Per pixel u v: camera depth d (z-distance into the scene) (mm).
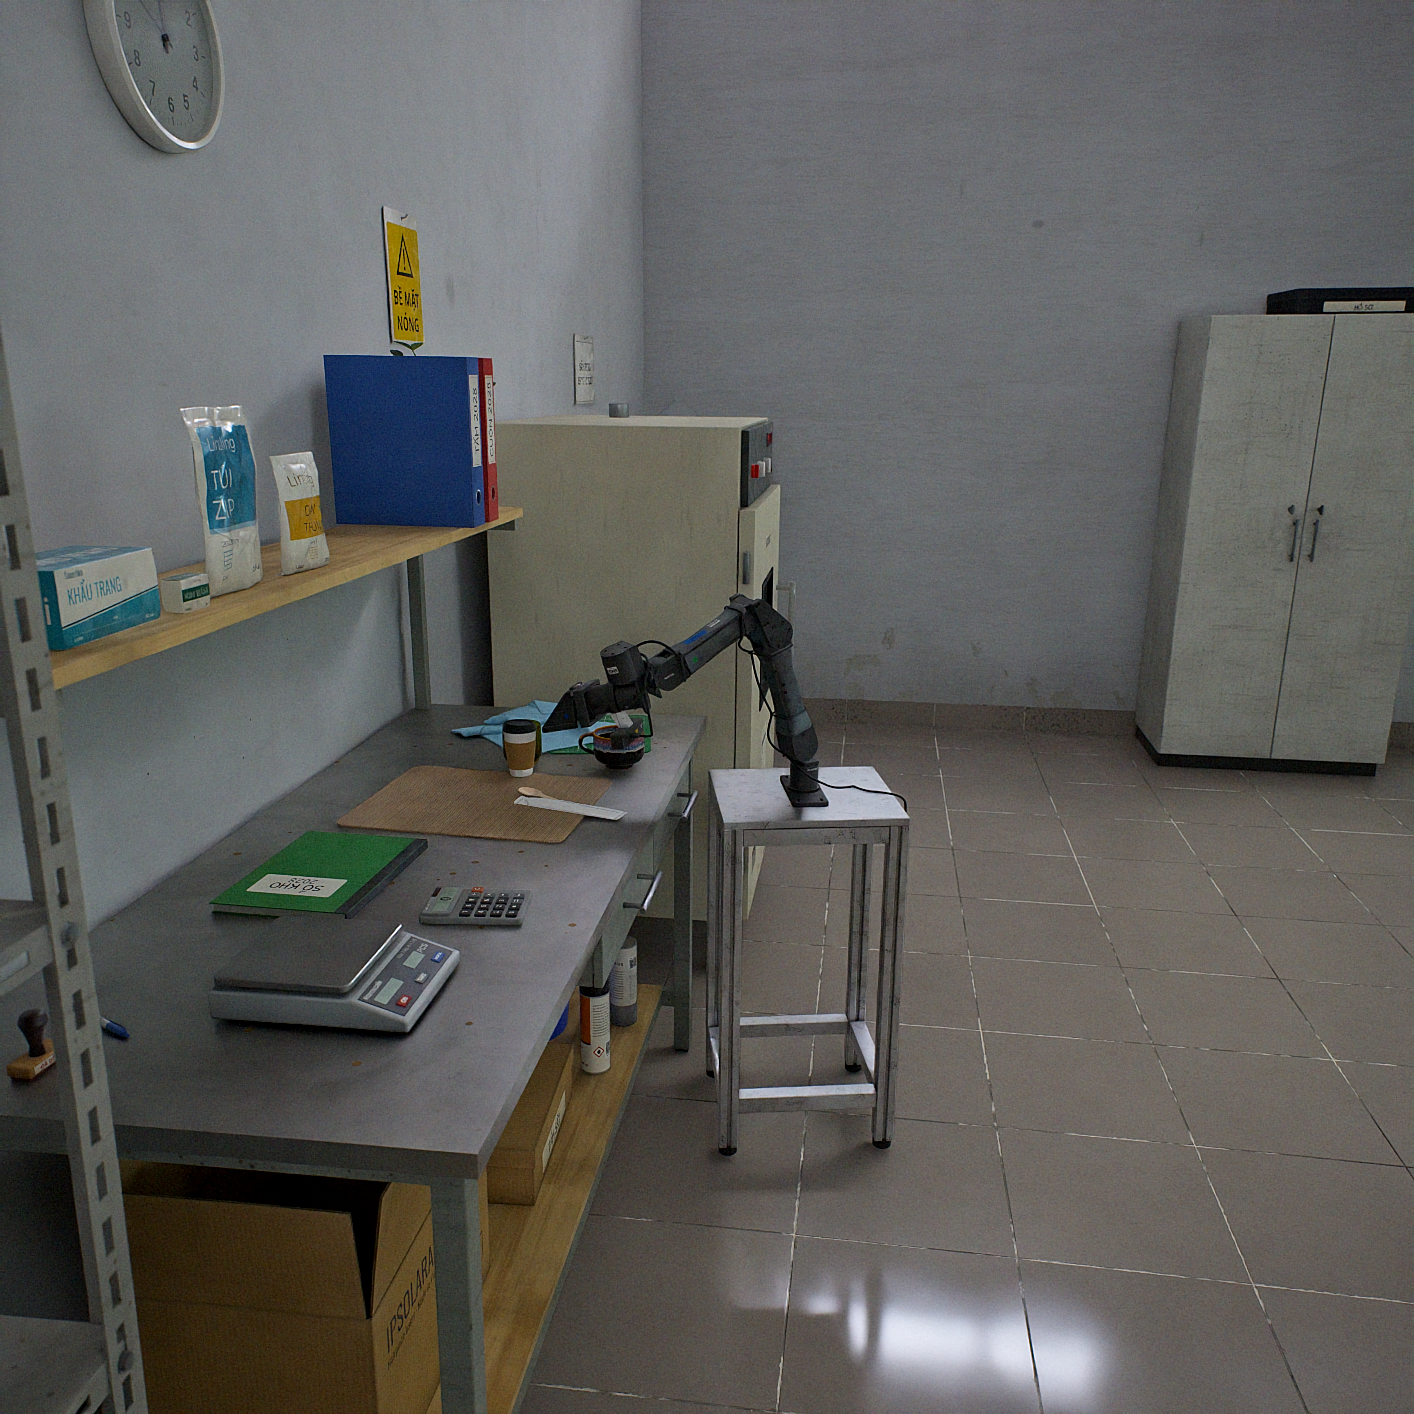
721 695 3215
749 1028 2900
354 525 2391
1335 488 4903
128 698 1832
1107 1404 2020
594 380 4696
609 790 2344
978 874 4148
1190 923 3794
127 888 1852
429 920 1764
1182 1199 2520
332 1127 1290
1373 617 5014
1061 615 5698
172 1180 1720
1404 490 4872
